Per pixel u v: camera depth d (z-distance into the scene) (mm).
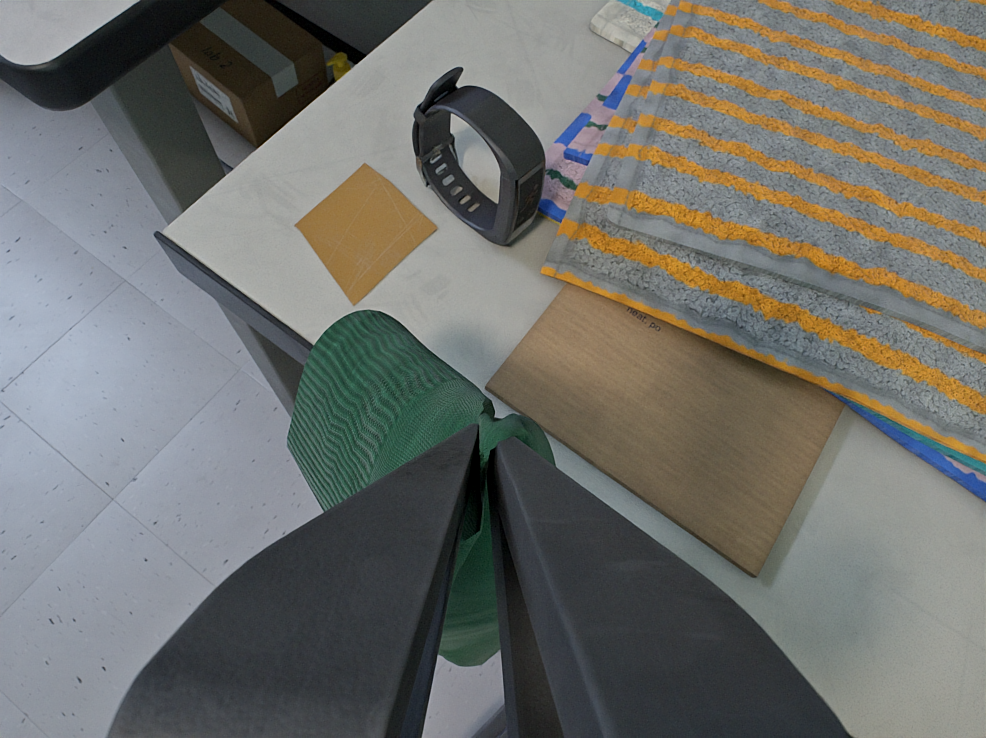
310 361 174
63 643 1006
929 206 278
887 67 310
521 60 341
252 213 291
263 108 1105
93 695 982
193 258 280
